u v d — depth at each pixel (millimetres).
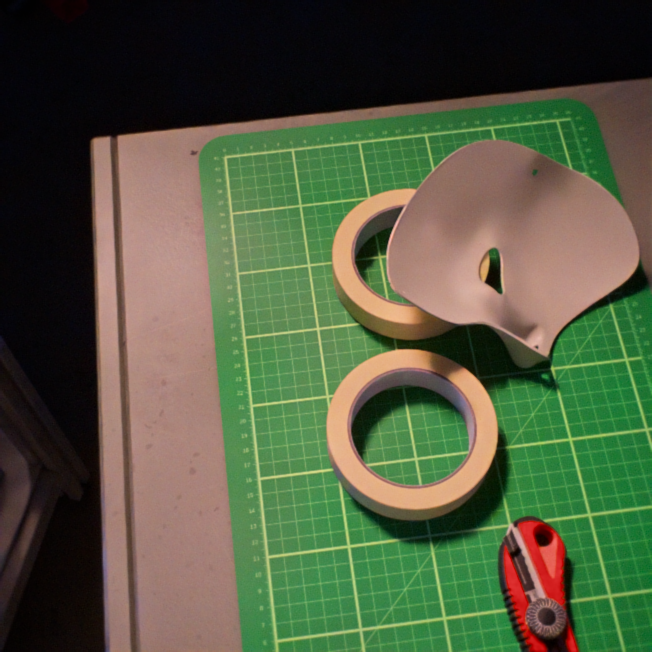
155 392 683
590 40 1752
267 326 701
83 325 1512
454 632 608
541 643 591
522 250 706
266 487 649
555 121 778
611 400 674
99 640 1308
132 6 1795
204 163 763
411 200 672
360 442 663
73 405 1455
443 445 661
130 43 1757
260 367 687
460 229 691
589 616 612
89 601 1330
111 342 700
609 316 703
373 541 633
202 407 678
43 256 1566
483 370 685
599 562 626
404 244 665
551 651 595
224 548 635
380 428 667
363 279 717
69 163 1644
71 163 1644
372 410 673
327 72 1725
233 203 747
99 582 1341
